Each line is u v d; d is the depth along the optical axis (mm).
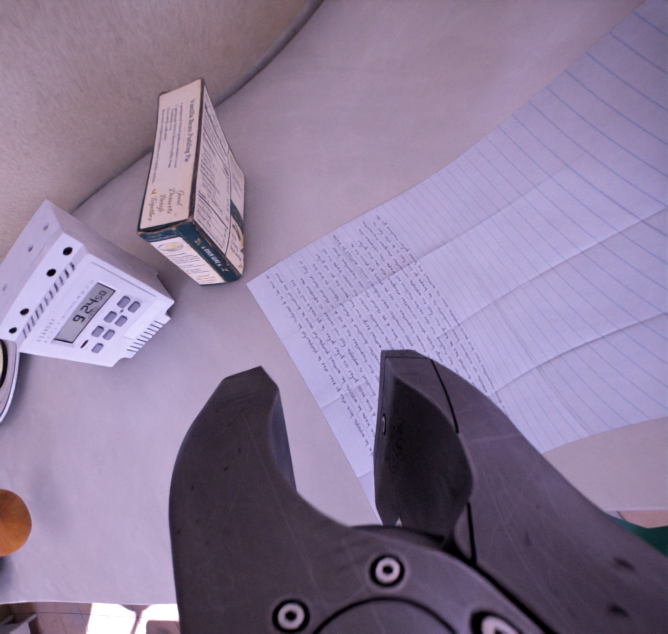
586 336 141
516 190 153
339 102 191
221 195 164
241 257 205
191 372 228
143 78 203
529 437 150
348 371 192
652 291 136
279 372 207
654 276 136
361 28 187
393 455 95
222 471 62
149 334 235
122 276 163
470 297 163
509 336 154
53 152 228
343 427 192
